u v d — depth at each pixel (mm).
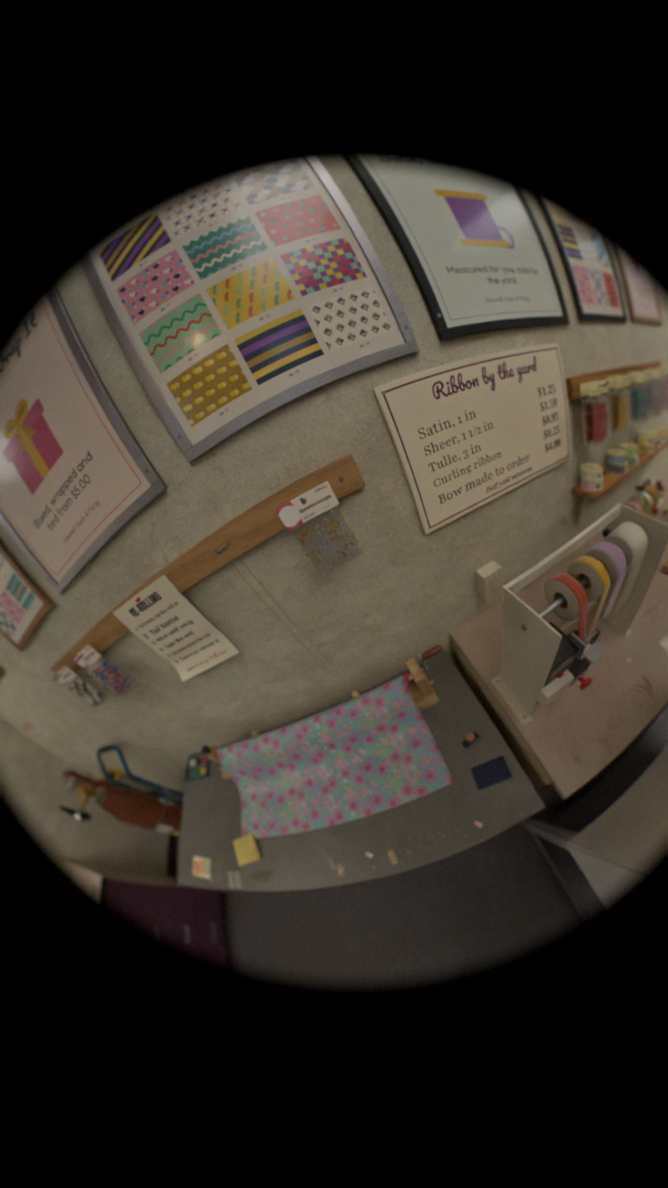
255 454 406
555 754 399
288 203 153
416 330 344
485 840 367
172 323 236
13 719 517
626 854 95
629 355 405
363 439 440
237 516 444
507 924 367
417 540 588
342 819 531
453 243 234
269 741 698
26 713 526
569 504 666
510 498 593
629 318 325
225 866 454
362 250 234
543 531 692
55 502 301
